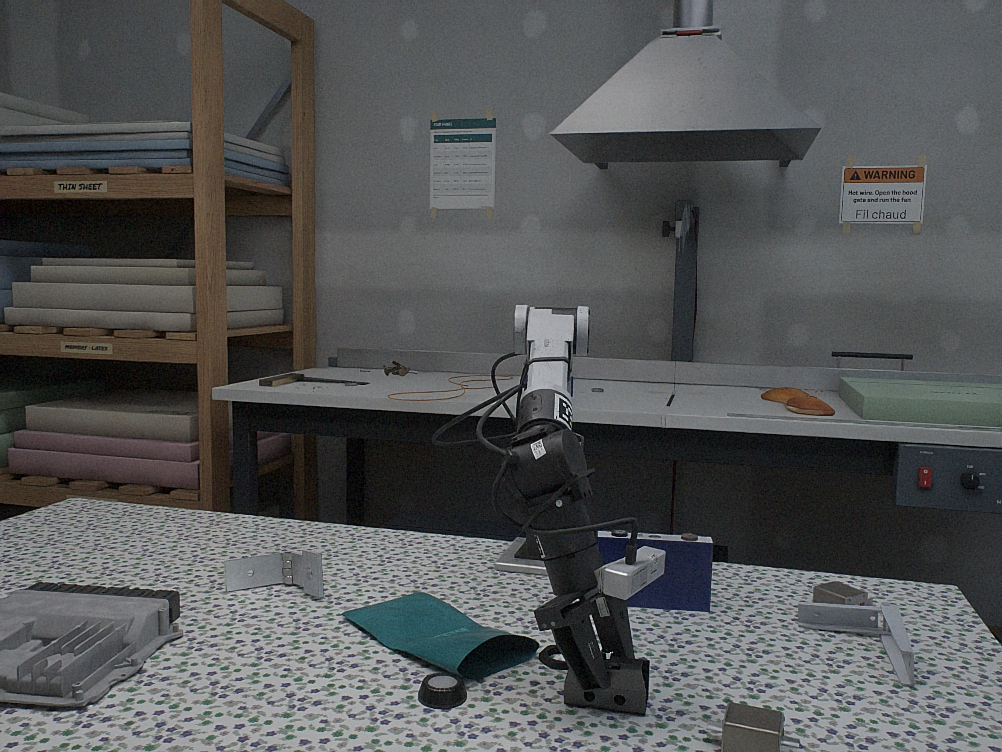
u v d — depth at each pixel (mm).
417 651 942
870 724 832
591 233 2642
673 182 2565
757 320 2548
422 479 2871
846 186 2446
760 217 2514
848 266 2469
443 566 1265
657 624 1066
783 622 1080
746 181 2513
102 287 2431
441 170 2738
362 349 2640
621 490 2706
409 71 2731
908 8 2360
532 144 2658
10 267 2616
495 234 2718
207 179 2248
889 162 2413
